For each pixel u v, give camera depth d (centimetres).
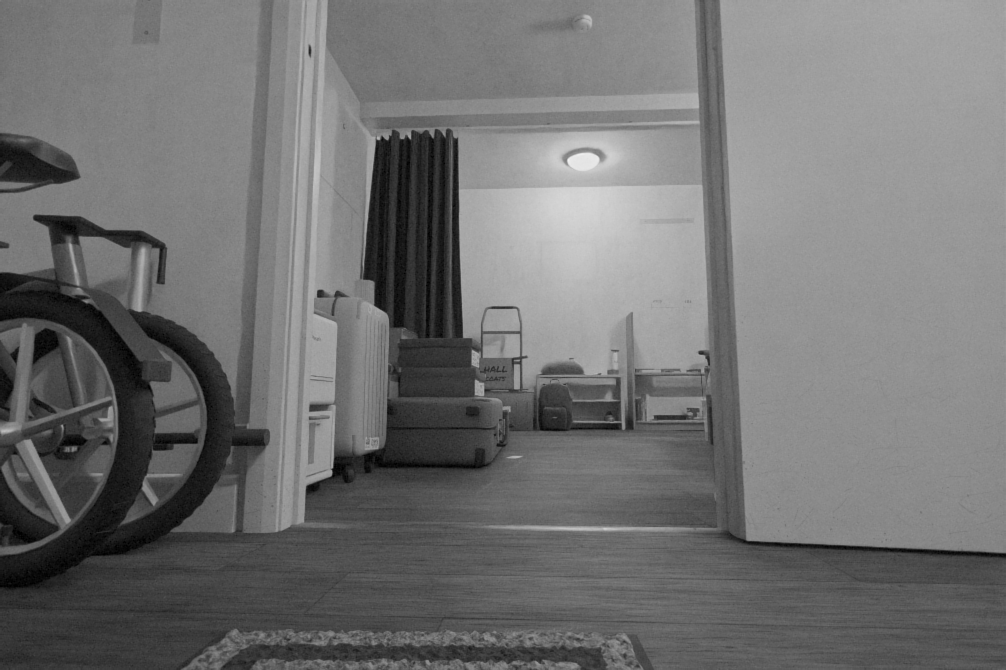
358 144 370.1
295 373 107.0
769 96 99.0
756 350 94.3
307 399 109.9
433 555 85.0
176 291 107.5
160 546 90.1
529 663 48.3
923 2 95.7
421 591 68.9
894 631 57.1
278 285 104.9
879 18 96.9
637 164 470.3
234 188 109.5
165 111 112.3
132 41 114.6
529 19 291.9
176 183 110.3
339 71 335.0
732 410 97.8
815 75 97.9
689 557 84.1
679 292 502.9
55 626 58.1
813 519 89.5
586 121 377.2
